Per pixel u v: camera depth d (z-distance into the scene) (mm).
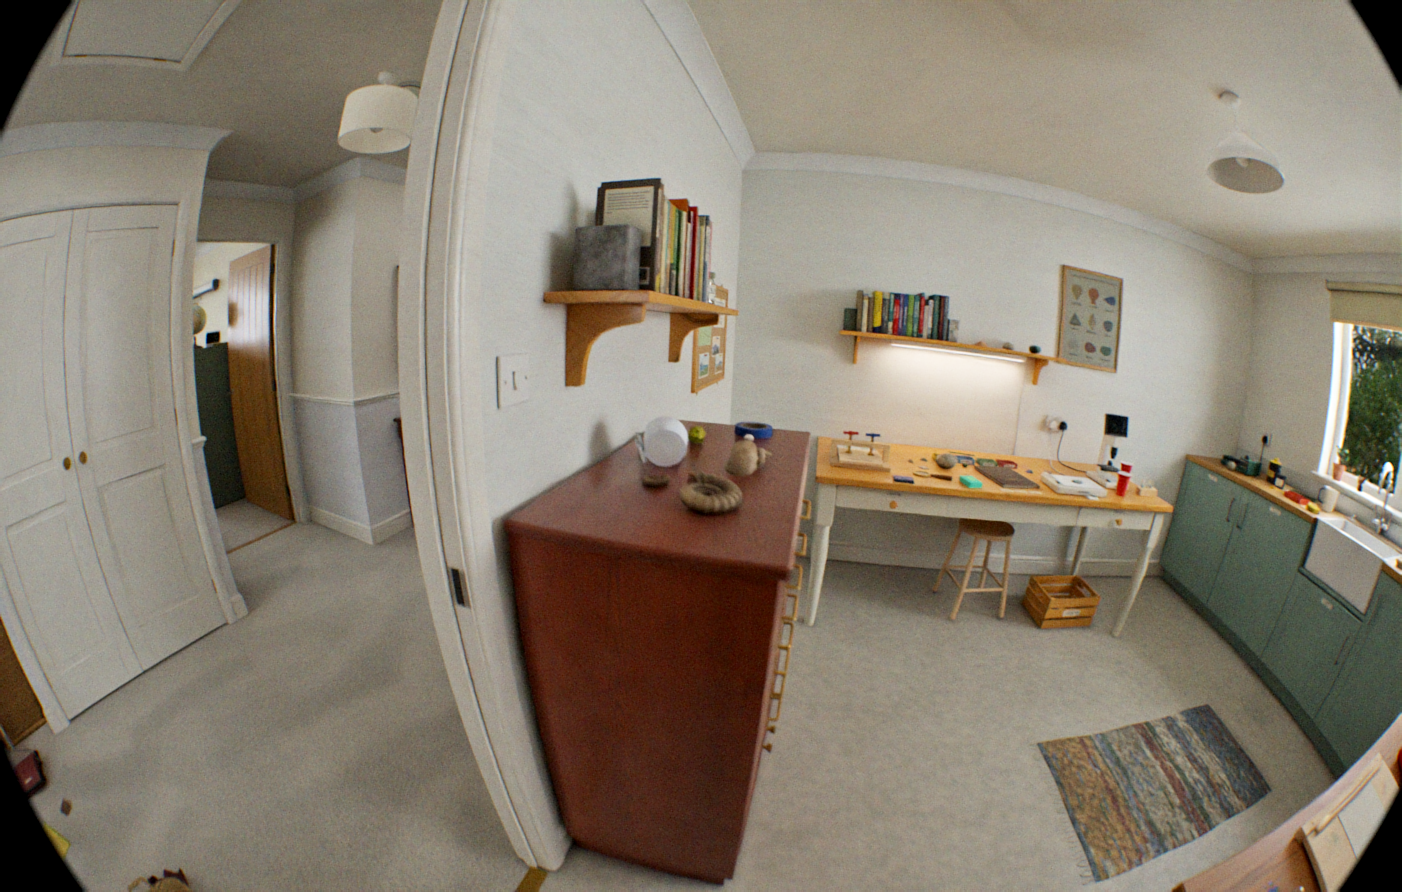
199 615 1274
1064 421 2361
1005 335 2384
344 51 945
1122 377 2230
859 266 2503
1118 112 1067
